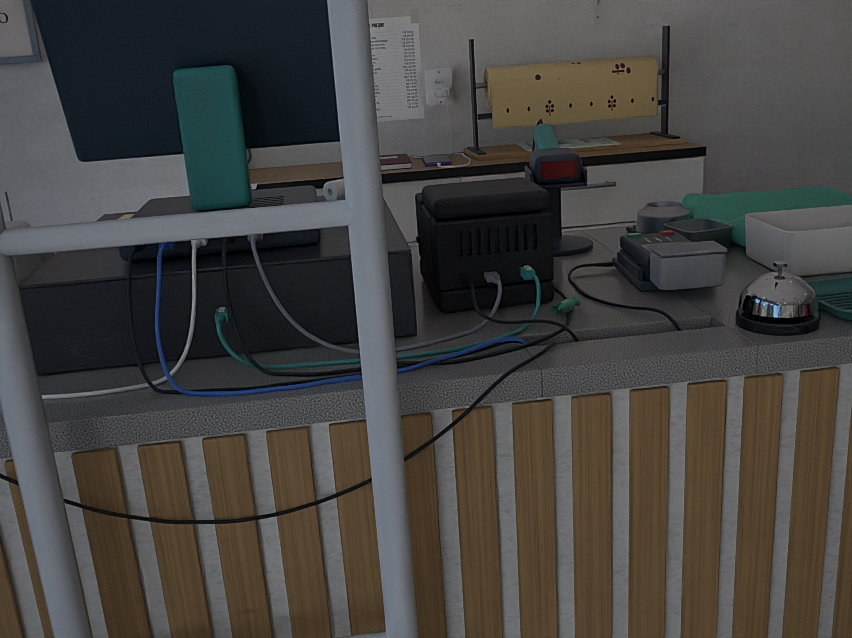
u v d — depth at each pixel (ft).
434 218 3.383
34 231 2.261
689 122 9.174
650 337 3.015
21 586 2.813
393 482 2.569
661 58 8.942
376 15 8.476
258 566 2.870
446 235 3.317
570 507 2.984
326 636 2.980
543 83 8.284
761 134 9.310
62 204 8.620
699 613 3.149
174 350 3.078
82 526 2.779
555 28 8.723
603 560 3.031
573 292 3.599
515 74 8.259
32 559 2.762
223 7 3.151
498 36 8.676
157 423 2.683
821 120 9.349
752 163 9.391
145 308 3.022
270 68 3.317
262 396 2.733
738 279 3.620
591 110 8.411
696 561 3.081
